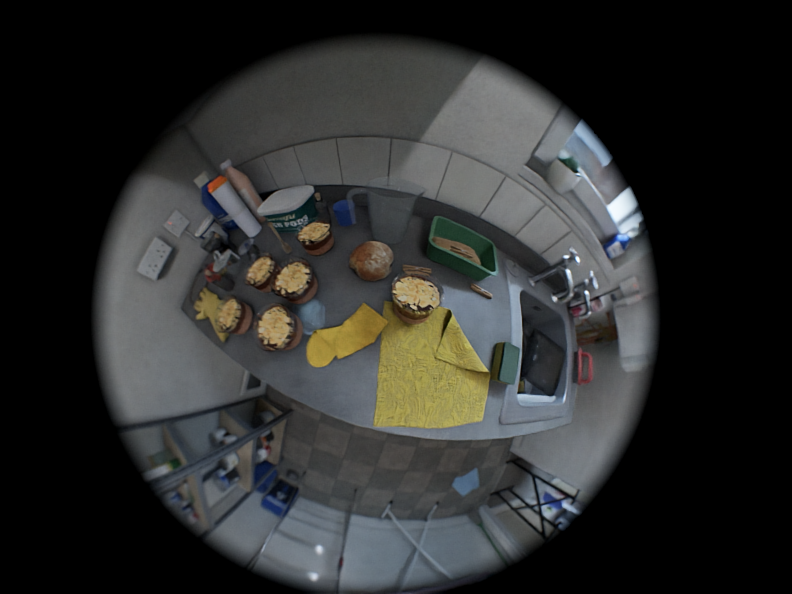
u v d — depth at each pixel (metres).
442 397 0.242
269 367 0.253
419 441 0.922
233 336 0.268
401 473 0.820
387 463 0.858
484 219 0.300
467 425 0.221
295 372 0.253
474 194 0.247
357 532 0.416
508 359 0.231
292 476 0.749
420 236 0.357
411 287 0.236
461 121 0.100
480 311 0.296
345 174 0.296
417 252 0.338
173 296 0.245
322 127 0.161
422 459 0.863
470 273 0.303
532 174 0.118
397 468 0.839
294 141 0.190
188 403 0.296
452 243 0.318
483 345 0.272
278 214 0.280
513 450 0.748
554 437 0.418
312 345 0.267
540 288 0.325
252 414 0.827
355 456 0.878
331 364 0.261
